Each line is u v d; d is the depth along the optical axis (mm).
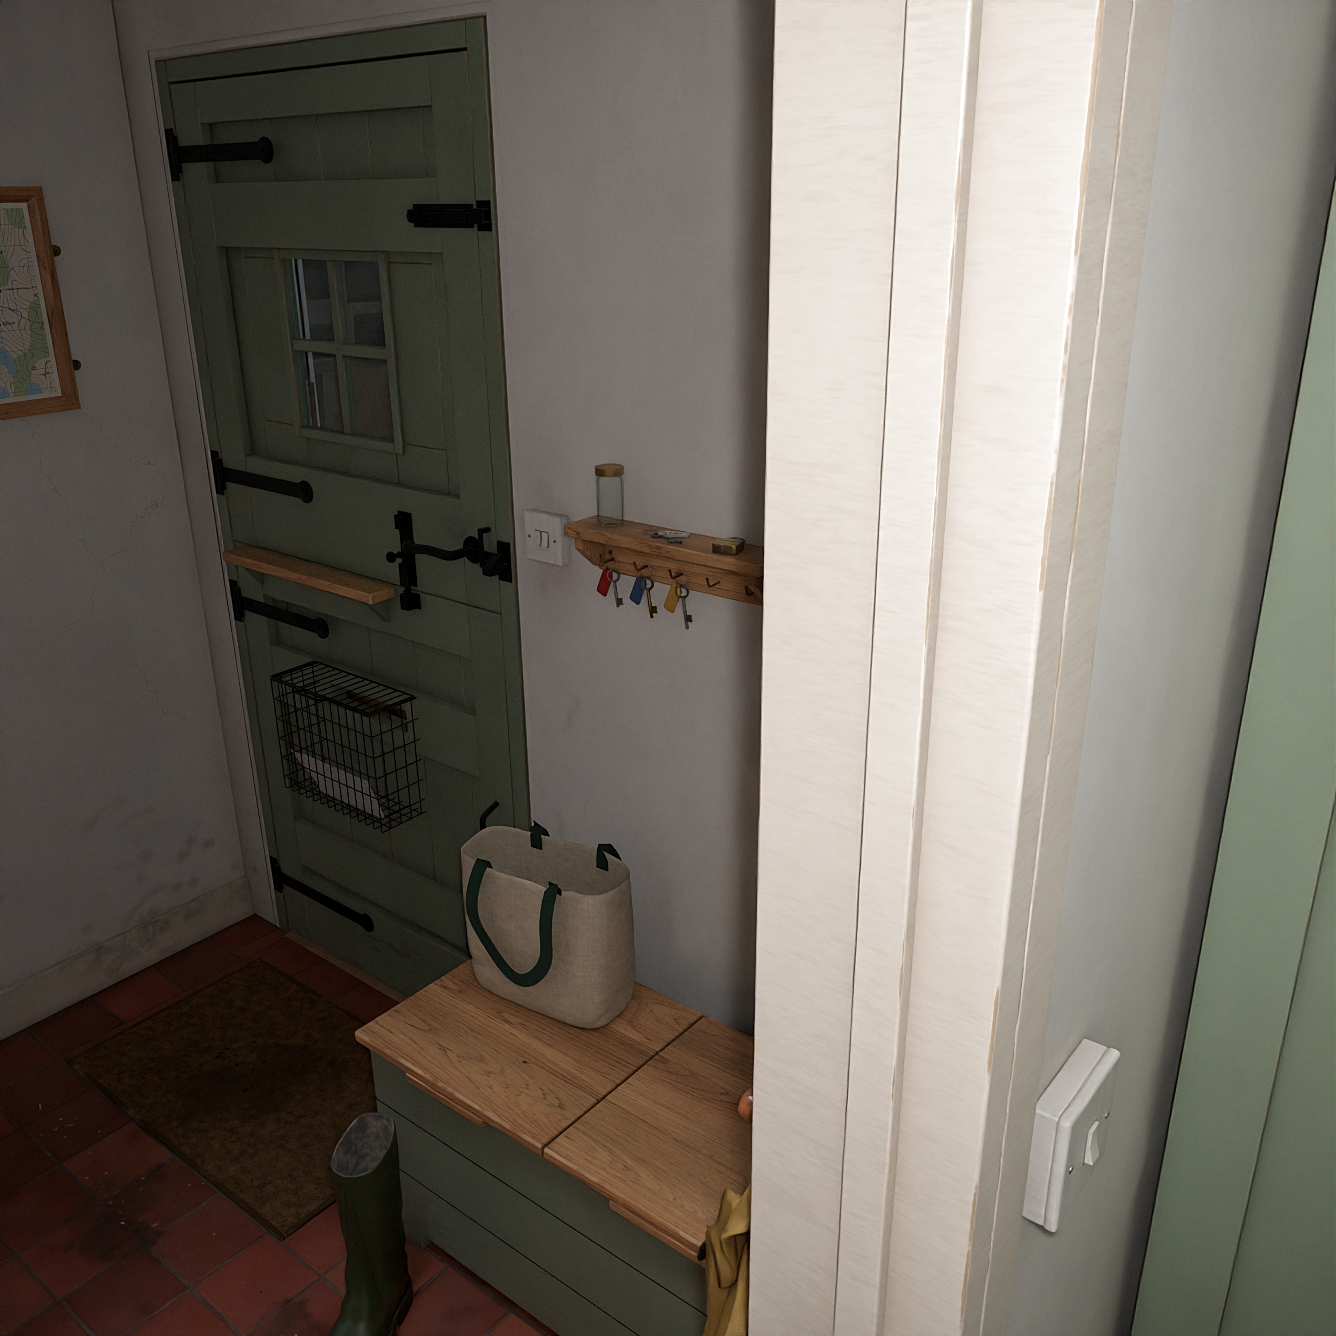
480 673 2354
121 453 2694
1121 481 612
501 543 2201
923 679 556
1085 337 495
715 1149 1799
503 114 1914
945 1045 624
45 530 2600
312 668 2692
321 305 3021
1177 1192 1041
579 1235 1855
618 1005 2068
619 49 1746
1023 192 476
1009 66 465
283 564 2595
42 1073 2654
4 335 2439
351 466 2456
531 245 1957
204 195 2461
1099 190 473
